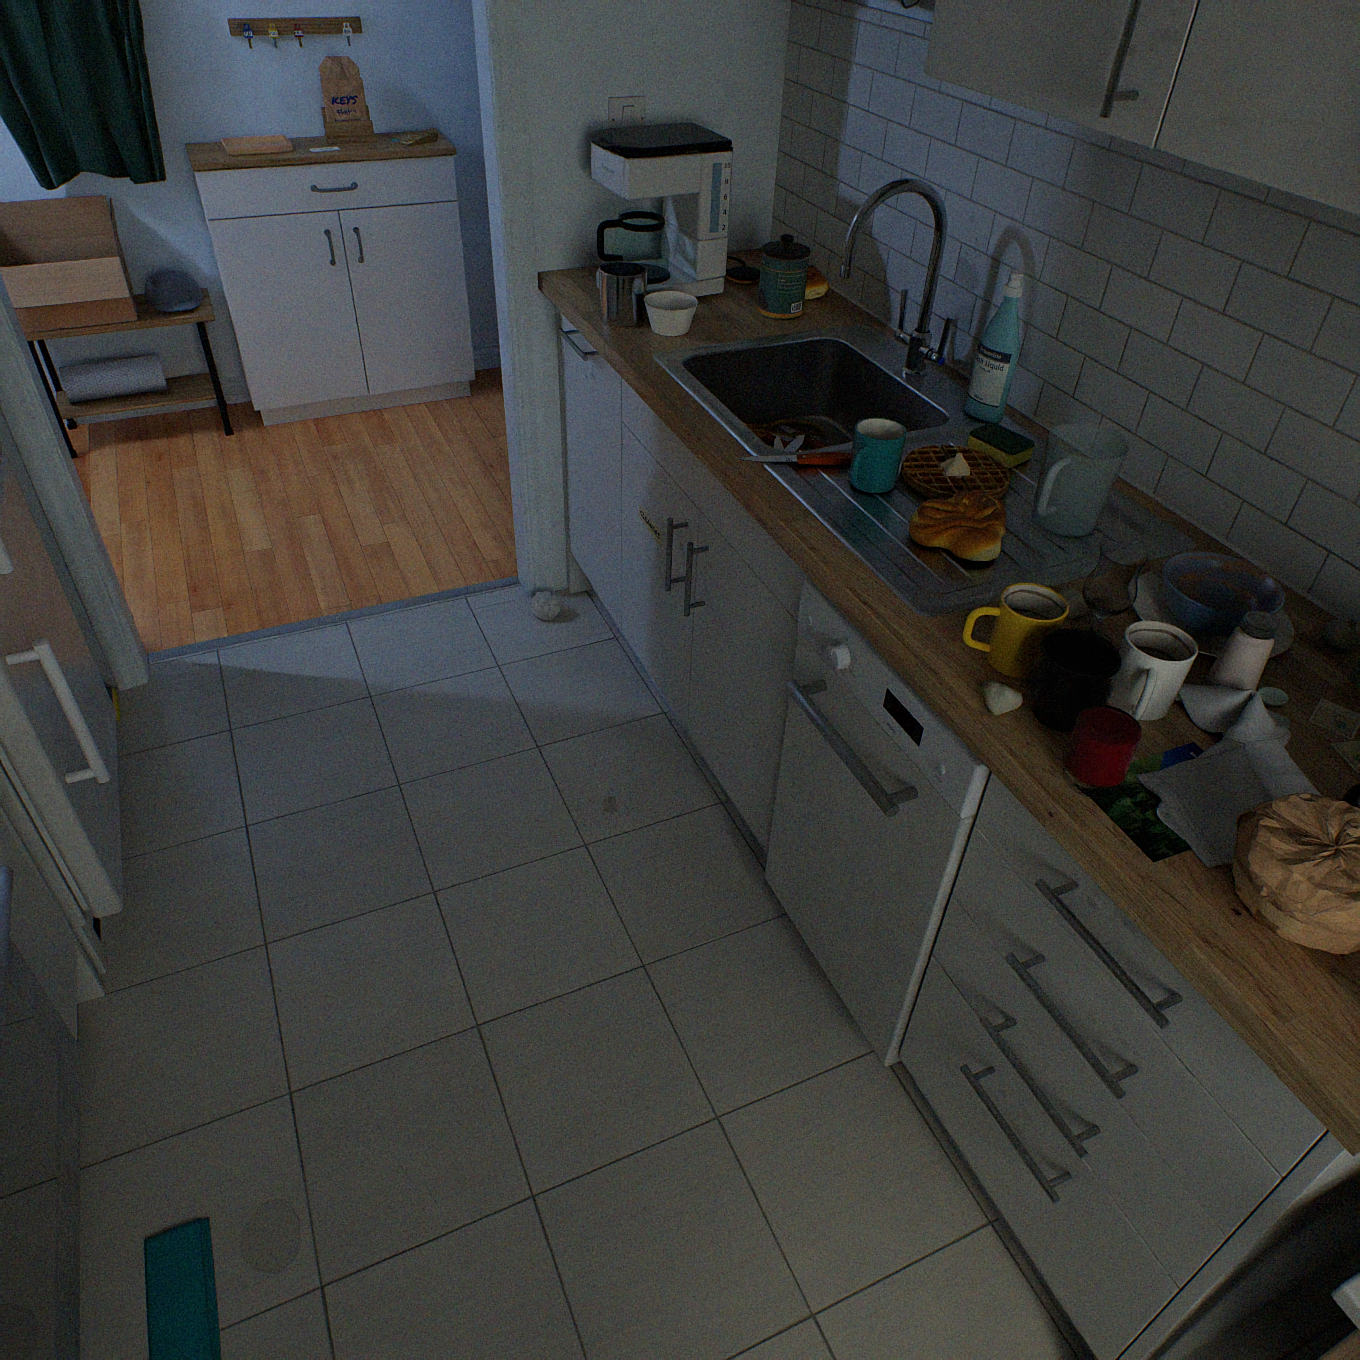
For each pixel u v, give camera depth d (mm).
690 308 2062
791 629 1691
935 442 1784
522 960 1991
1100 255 1638
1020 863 1263
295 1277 1546
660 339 2084
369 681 2613
